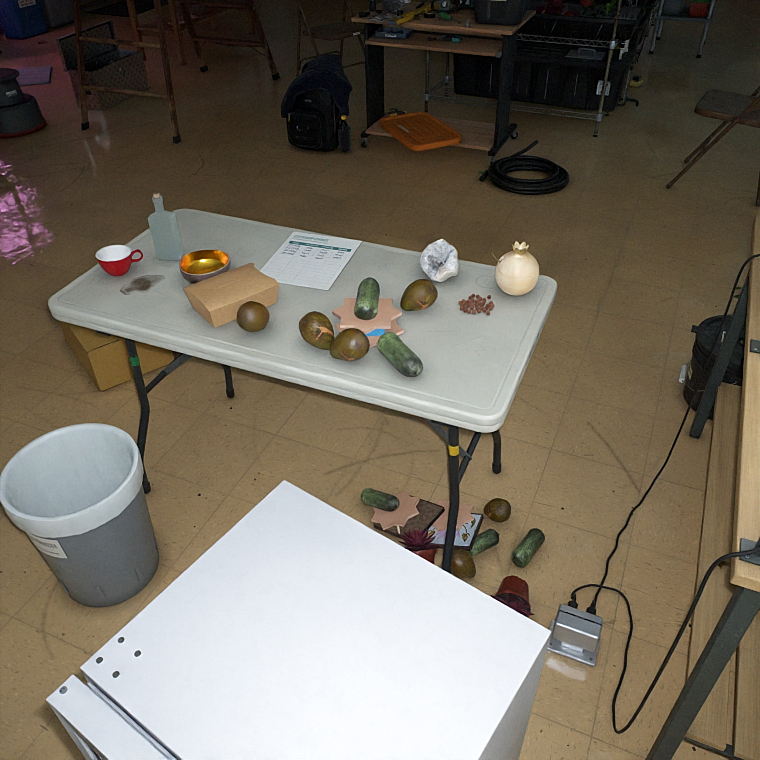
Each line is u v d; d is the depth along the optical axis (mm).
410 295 1699
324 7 7722
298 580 1005
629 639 1842
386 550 1042
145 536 1925
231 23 7225
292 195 4003
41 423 2545
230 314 1702
